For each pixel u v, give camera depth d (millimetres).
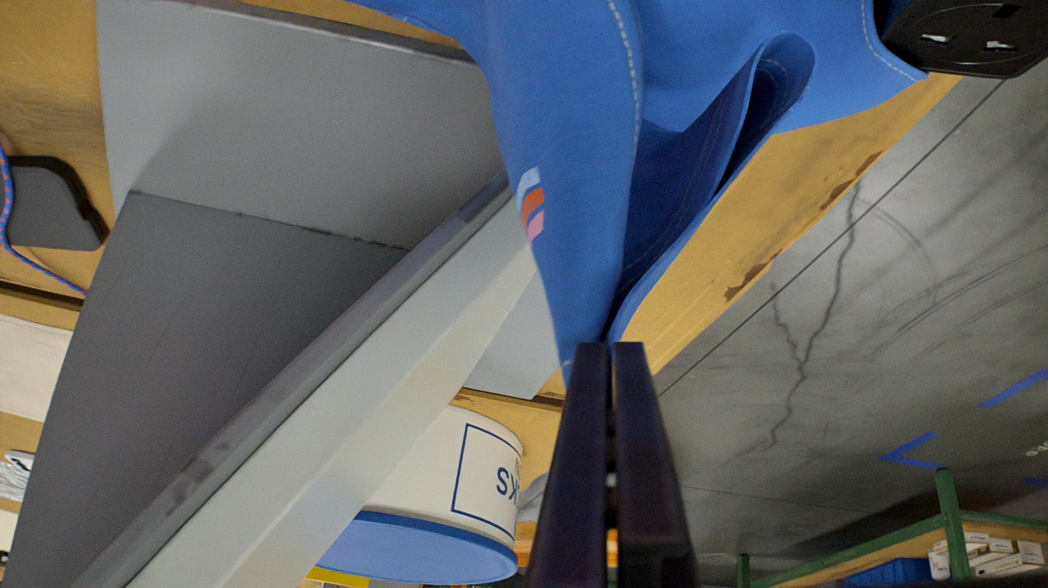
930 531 2483
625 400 92
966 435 2287
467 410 538
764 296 1742
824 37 222
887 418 2217
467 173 321
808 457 2500
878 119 287
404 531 466
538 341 432
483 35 236
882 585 54
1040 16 171
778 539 3321
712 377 2081
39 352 532
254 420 161
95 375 279
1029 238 1475
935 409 2148
